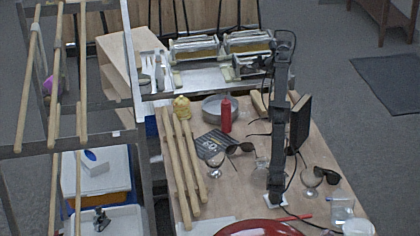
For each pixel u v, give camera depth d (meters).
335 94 4.776
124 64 4.199
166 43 5.518
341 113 4.552
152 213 2.096
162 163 3.743
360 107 4.611
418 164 4.023
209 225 2.475
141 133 1.906
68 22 5.232
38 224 3.667
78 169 2.610
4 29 5.962
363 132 4.342
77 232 2.293
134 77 2.112
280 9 6.142
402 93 4.745
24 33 2.782
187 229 2.418
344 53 5.329
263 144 2.930
